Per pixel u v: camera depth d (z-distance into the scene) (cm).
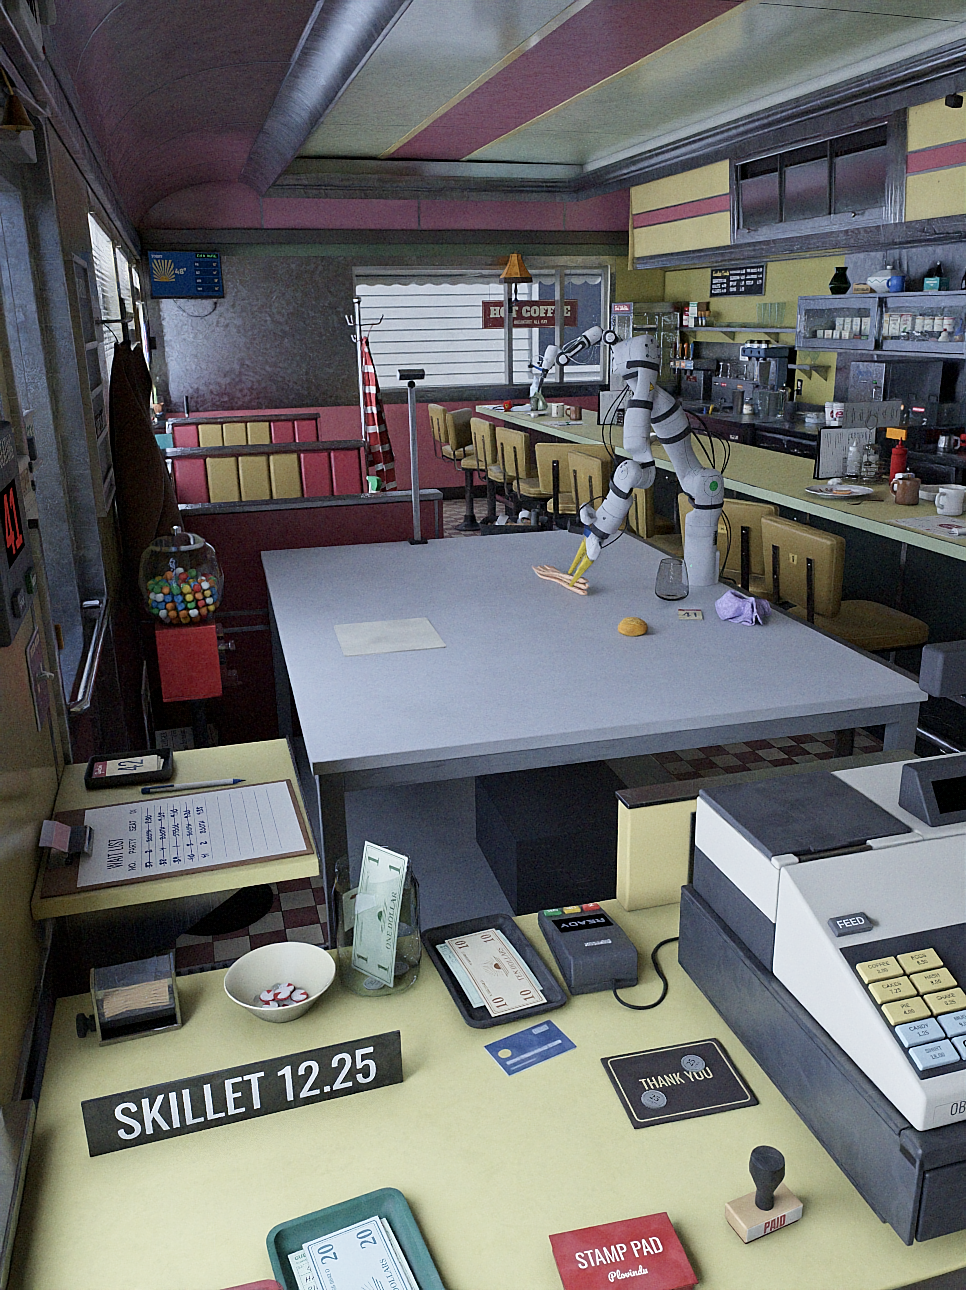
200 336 873.7
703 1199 91.1
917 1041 85.2
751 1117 100.2
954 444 567.1
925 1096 82.2
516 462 625.2
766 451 553.0
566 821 259.3
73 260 235.6
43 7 186.0
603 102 641.2
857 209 621.1
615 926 123.9
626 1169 94.4
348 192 846.6
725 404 842.3
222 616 365.1
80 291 255.7
